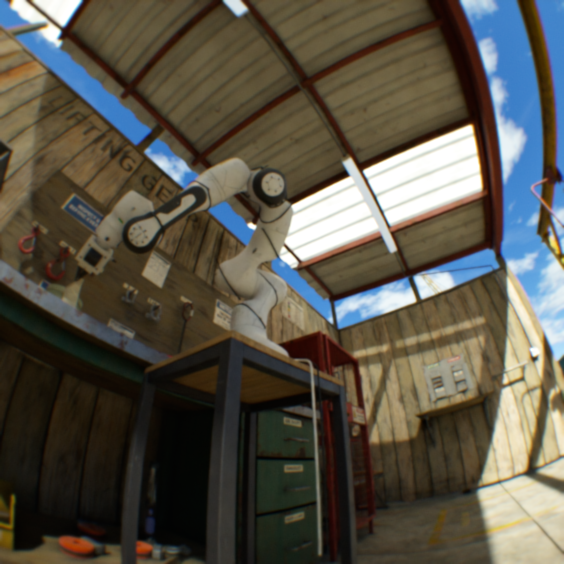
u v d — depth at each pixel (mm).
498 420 2065
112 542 512
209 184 708
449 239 3352
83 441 827
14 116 856
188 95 2038
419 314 3334
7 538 186
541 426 1699
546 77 1045
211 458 344
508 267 2799
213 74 1882
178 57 1744
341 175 2577
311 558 811
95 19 1245
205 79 1926
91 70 1663
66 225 1083
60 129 1161
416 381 2901
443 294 3250
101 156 1425
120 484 862
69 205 1121
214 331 1772
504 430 1964
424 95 1896
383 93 1966
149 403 594
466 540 761
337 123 2235
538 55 955
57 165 1119
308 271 3973
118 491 882
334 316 4188
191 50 1703
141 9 1288
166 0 1281
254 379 648
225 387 405
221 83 1953
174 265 1677
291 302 3001
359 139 2348
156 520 859
